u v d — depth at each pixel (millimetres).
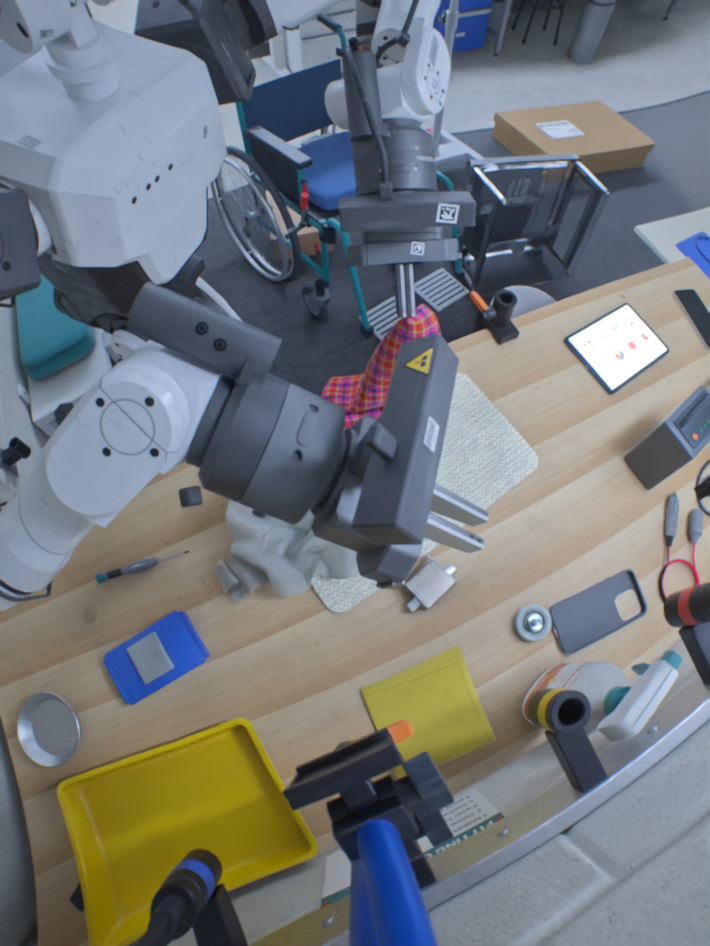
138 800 542
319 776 215
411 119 434
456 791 559
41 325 1270
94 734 576
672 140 2579
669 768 330
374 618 649
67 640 625
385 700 601
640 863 256
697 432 596
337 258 2021
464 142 2404
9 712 578
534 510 703
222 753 575
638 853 262
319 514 339
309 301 1817
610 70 2933
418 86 395
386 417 282
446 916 294
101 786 546
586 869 271
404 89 403
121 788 547
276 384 314
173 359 296
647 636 630
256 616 648
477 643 635
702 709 363
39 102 358
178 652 609
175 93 403
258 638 637
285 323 1891
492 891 299
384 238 490
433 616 649
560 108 2354
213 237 2085
